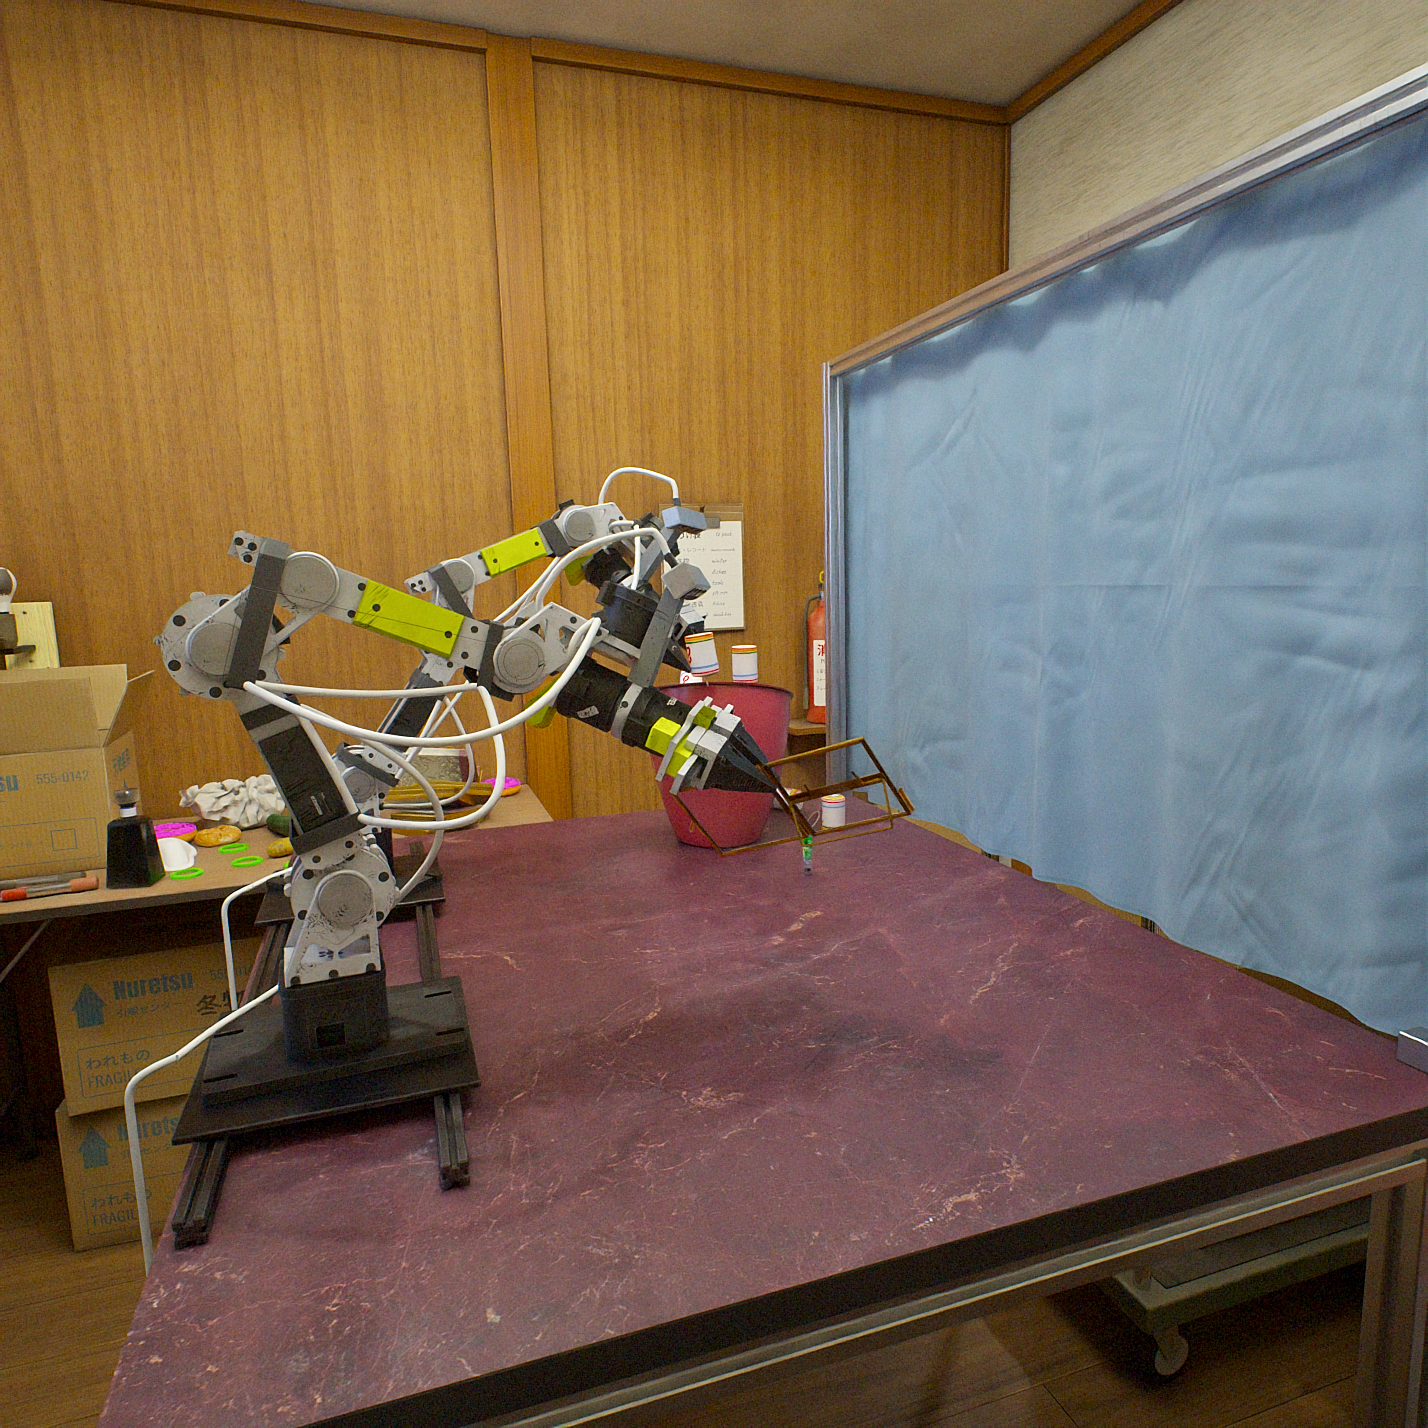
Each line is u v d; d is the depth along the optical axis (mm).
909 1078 825
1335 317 888
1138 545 1143
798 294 2658
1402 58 1744
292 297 2258
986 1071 833
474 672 902
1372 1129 744
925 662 1615
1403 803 846
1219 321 993
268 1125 741
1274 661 969
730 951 1112
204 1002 1900
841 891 1308
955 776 1576
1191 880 1075
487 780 2449
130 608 2235
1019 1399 1509
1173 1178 683
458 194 2345
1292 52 1944
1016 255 2803
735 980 1033
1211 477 1014
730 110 2531
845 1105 786
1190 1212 706
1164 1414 1476
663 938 1158
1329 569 912
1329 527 909
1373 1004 886
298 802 788
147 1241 821
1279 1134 730
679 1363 582
